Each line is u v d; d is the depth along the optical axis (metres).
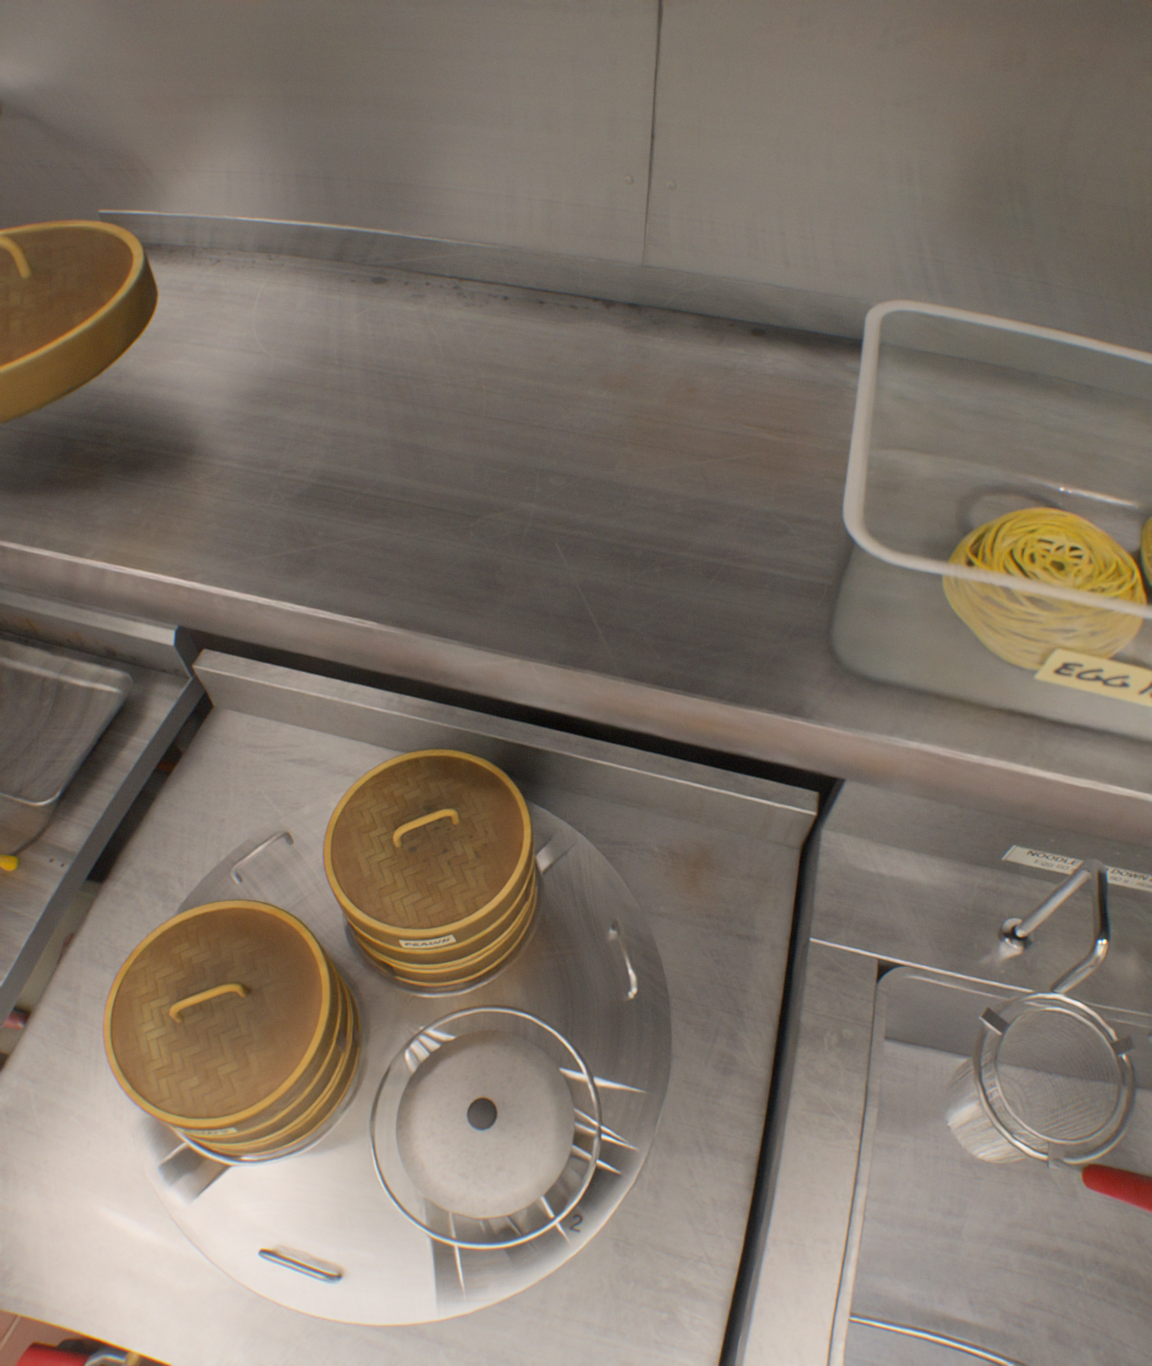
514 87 0.558
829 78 0.503
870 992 0.875
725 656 0.448
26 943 0.893
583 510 0.516
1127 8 0.440
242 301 0.657
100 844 0.996
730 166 0.564
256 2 0.546
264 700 1.104
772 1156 0.818
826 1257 0.727
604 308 0.653
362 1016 0.910
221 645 1.216
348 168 0.632
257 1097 0.726
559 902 0.989
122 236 0.544
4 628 1.151
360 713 1.065
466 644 0.451
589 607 0.468
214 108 0.614
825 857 0.966
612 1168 0.824
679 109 0.543
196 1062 0.736
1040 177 0.510
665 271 0.630
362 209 0.656
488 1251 0.777
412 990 0.927
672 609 0.468
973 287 0.580
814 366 0.609
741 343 0.626
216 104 0.611
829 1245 0.733
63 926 1.248
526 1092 0.851
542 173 0.601
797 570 0.487
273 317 0.642
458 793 0.902
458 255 0.663
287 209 0.671
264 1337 0.726
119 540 0.496
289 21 0.551
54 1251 0.761
